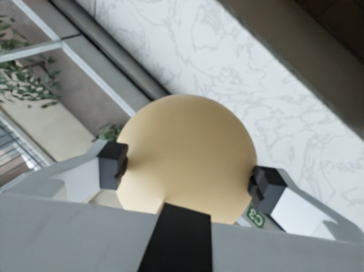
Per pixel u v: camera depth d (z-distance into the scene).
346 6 0.838
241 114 0.304
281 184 0.085
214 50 0.270
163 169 0.092
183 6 0.260
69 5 0.368
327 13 0.880
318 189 0.300
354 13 0.836
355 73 0.726
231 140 0.100
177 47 0.301
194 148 0.092
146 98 0.361
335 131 0.240
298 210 0.080
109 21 0.352
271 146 0.305
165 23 0.289
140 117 0.112
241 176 0.099
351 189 0.271
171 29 0.289
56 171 0.067
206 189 0.091
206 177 0.091
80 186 0.077
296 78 0.232
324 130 0.246
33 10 0.342
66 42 0.341
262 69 0.248
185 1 0.254
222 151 0.095
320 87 0.503
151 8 0.289
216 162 0.093
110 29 0.361
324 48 0.704
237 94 0.288
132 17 0.317
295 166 0.301
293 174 0.311
